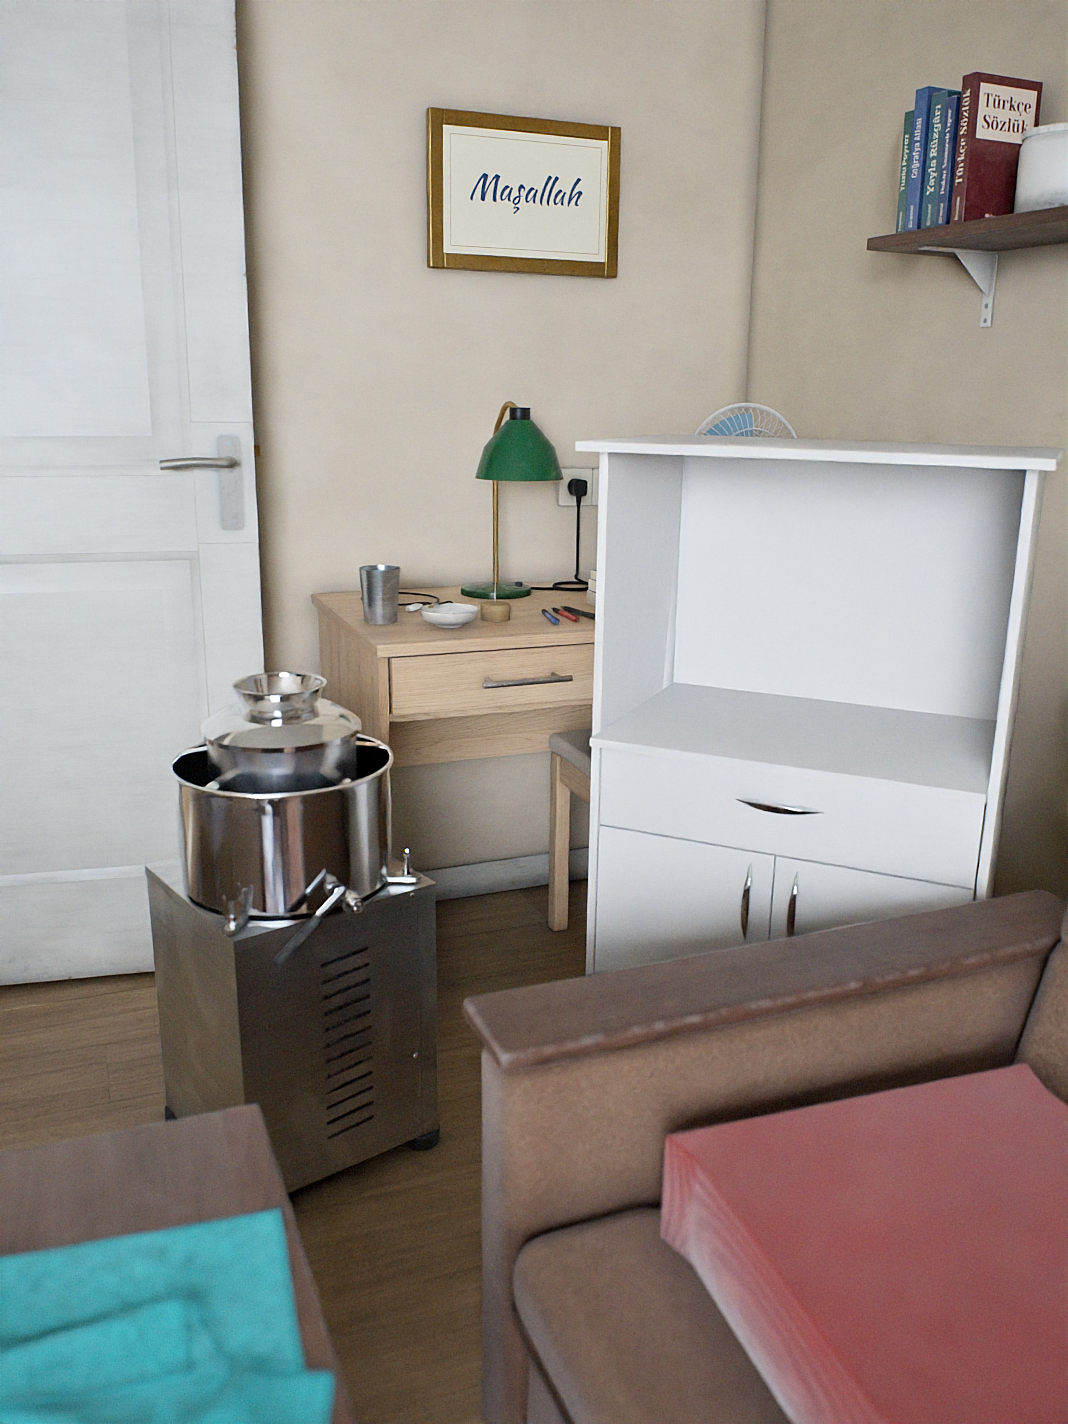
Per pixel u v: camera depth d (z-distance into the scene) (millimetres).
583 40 2370
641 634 1812
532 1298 1035
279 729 1584
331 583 2461
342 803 1586
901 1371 795
